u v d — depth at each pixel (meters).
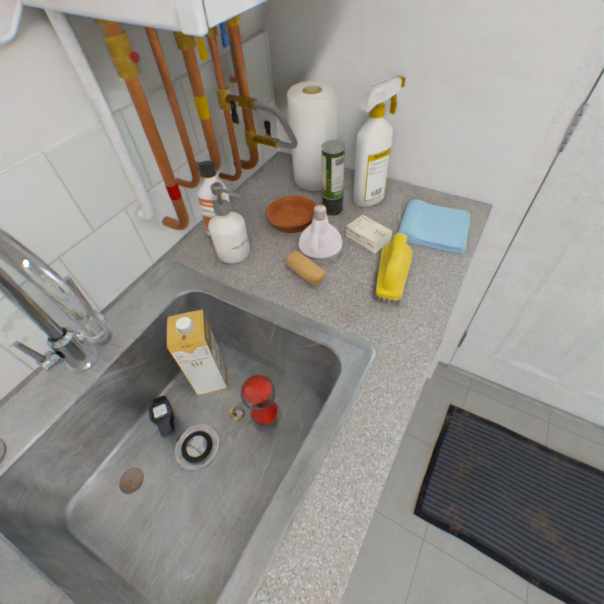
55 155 0.562
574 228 0.954
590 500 1.268
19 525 0.555
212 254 0.828
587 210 0.909
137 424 0.761
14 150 0.523
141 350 0.713
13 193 0.532
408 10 0.725
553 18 0.637
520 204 0.977
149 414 0.721
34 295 0.610
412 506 1.282
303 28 0.843
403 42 0.765
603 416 1.374
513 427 1.436
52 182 0.572
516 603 1.116
